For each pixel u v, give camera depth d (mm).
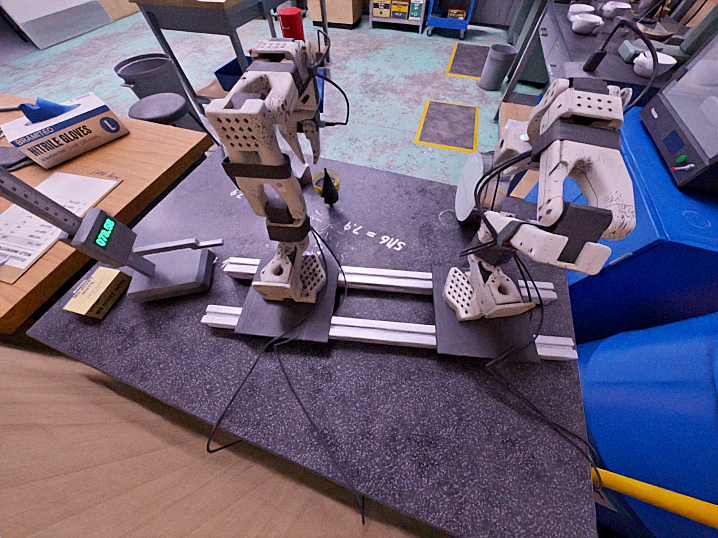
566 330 378
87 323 389
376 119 2395
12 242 500
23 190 241
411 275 397
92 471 225
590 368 644
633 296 737
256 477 334
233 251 463
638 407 492
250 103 199
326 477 289
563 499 274
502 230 235
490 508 271
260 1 1936
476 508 272
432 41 3546
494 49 2560
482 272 325
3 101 849
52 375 396
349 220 502
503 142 307
